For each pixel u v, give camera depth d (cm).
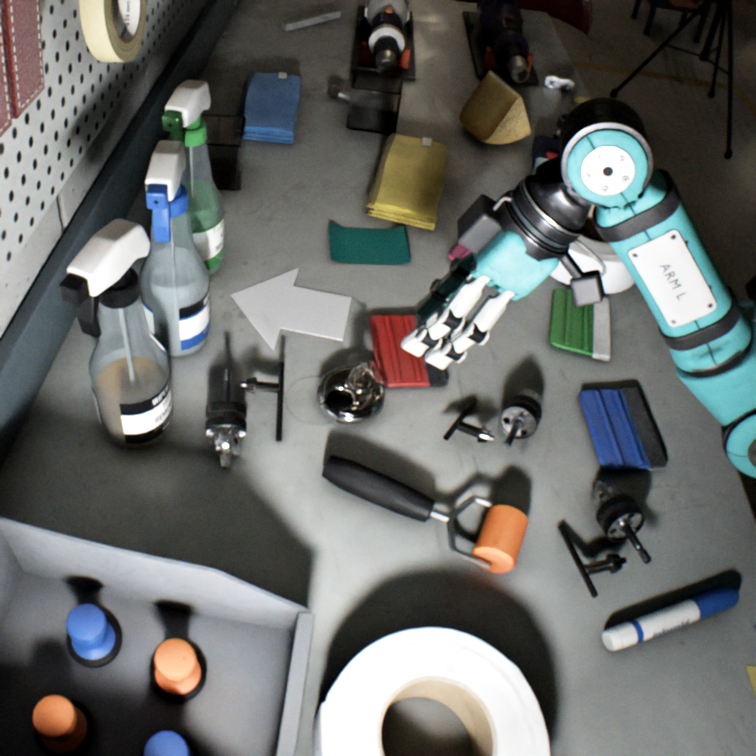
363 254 86.6
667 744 39.3
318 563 53.3
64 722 37.8
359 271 84.1
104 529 55.5
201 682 43.8
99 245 50.8
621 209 47.1
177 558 53.5
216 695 43.6
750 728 39.6
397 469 61.1
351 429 65.0
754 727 39.6
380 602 50.2
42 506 56.9
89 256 50.0
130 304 54.5
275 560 53.5
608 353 71.0
